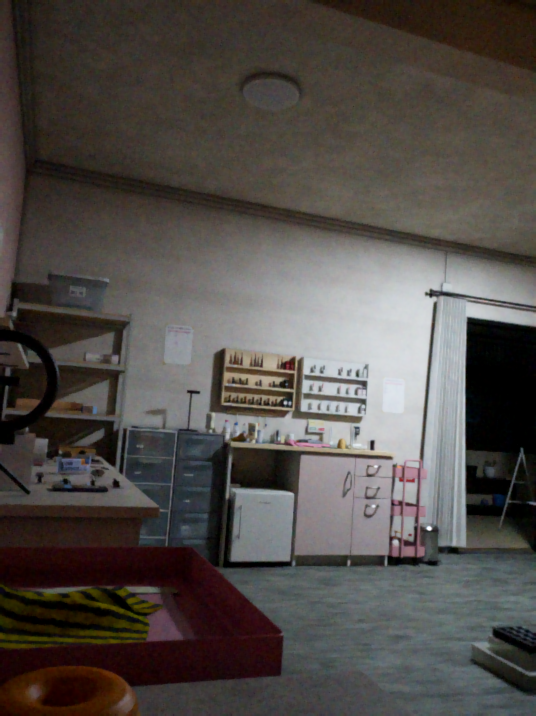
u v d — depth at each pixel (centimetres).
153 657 56.4
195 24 280.2
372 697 52.9
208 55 302.7
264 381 493.4
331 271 522.8
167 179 461.6
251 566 433.8
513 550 578.6
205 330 481.5
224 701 50.0
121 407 415.2
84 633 69.0
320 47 290.1
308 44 288.5
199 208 487.9
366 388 519.7
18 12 274.1
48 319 440.8
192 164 431.4
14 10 269.6
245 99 340.6
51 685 43.7
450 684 252.6
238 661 59.0
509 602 389.2
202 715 47.4
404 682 250.9
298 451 453.4
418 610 355.3
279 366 498.8
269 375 495.2
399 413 533.9
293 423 500.1
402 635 309.0
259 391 491.3
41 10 279.1
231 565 432.5
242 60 304.7
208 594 87.6
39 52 311.4
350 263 529.5
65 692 43.8
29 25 290.5
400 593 390.2
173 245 478.4
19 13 277.7
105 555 95.3
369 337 530.0
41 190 448.8
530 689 254.4
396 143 379.2
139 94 343.7
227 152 408.3
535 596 410.0
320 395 508.9
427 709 228.0
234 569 421.3
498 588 424.0
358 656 275.7
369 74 308.9
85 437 445.2
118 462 411.6
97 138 402.1
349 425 516.8
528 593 416.7
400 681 251.6
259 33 283.1
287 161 415.4
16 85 316.7
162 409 465.3
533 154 381.9
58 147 420.4
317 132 372.2
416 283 550.3
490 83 262.6
